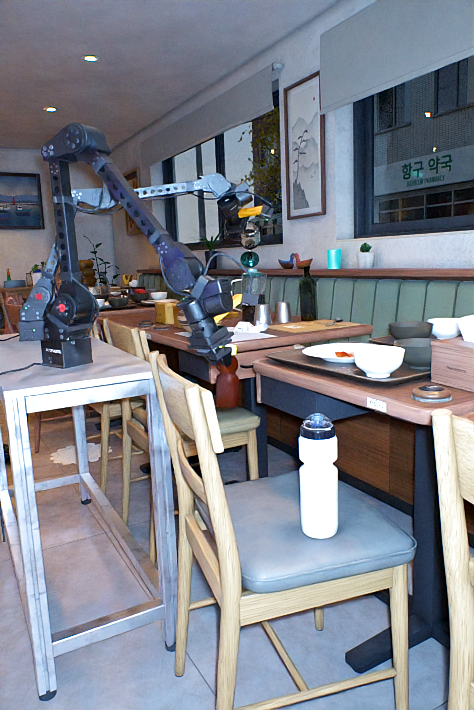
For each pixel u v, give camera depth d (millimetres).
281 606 978
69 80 3626
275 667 1344
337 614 1532
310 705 1227
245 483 1325
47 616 1241
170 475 1339
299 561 980
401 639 1066
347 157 2854
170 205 5148
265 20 2826
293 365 1313
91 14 2677
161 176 5100
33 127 4821
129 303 3277
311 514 1042
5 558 1897
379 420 2093
